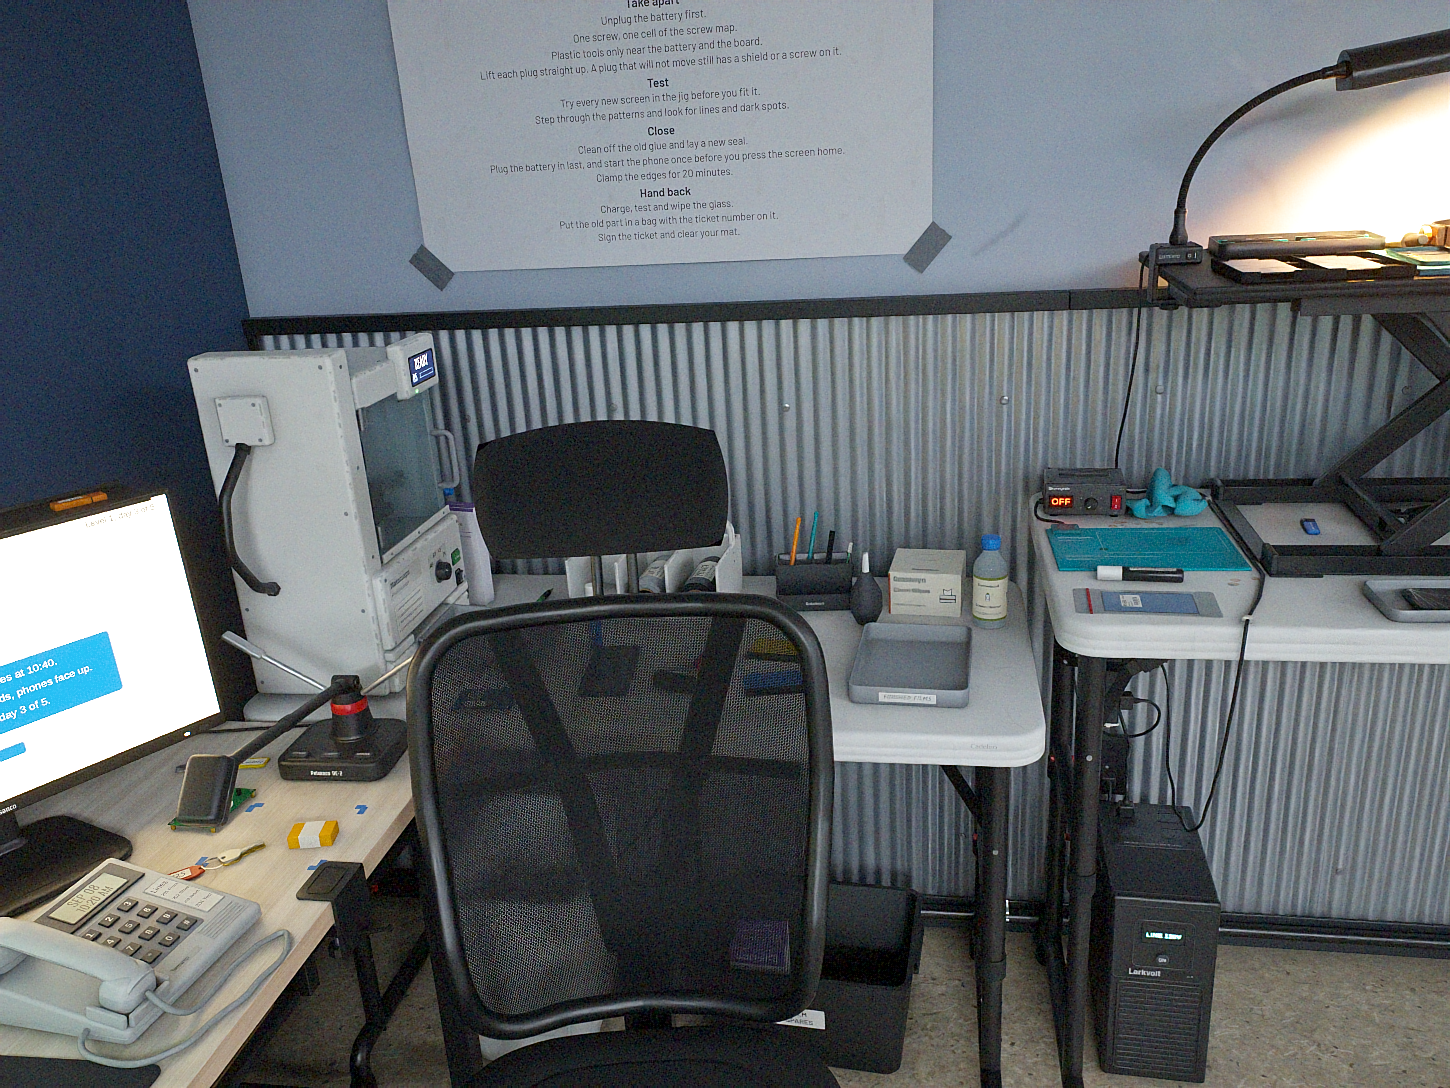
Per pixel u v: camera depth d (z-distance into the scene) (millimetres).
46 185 1730
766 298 2063
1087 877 1752
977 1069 2054
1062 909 2172
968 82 1893
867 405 2082
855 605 1926
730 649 1462
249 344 2226
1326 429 1972
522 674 1480
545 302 2131
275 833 1450
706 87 1958
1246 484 1941
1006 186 1937
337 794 1530
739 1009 1495
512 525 1374
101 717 1432
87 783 1596
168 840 1450
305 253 2174
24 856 1416
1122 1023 1977
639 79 1971
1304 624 1464
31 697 1369
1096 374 1998
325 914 1301
